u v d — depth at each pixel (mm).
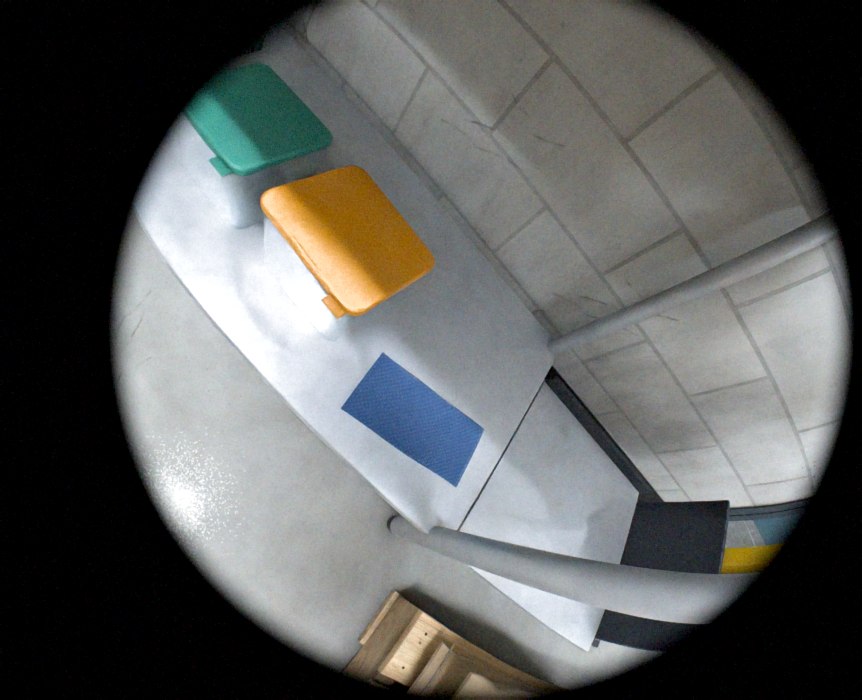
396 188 733
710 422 802
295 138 437
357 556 600
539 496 734
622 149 562
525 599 619
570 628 650
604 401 959
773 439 724
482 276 797
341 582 565
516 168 687
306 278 429
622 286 721
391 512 670
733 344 657
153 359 509
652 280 677
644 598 222
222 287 457
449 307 702
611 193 619
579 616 675
